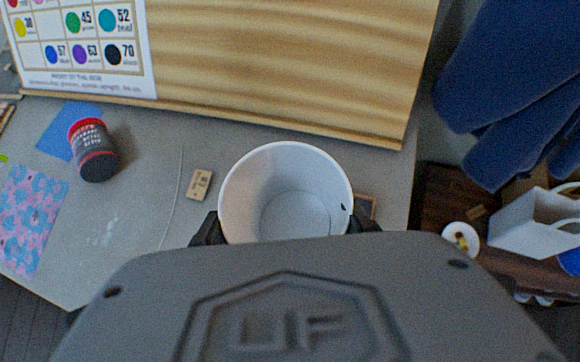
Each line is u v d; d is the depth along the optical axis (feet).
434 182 2.849
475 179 1.789
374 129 1.672
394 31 1.328
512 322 0.167
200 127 1.845
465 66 1.426
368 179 1.681
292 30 1.432
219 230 0.476
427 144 2.762
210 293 0.218
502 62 1.228
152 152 1.802
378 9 1.282
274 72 1.593
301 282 0.225
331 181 0.545
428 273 0.227
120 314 0.199
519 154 1.477
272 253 0.273
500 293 0.198
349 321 0.185
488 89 1.368
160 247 1.598
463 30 1.598
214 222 0.476
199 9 1.445
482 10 1.200
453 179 2.851
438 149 2.785
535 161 1.541
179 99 1.822
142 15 1.509
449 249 0.262
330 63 1.499
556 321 3.511
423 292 0.204
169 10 1.472
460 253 0.255
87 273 1.558
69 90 1.949
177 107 1.807
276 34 1.461
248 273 0.242
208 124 1.849
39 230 1.655
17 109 2.041
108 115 1.927
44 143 1.886
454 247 0.265
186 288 0.227
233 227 0.518
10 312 3.843
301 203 0.664
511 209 2.314
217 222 0.478
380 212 1.614
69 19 1.583
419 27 1.287
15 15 1.613
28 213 1.698
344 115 1.662
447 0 1.455
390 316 0.184
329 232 0.646
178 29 1.535
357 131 1.703
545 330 3.487
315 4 1.330
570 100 1.118
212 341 0.174
